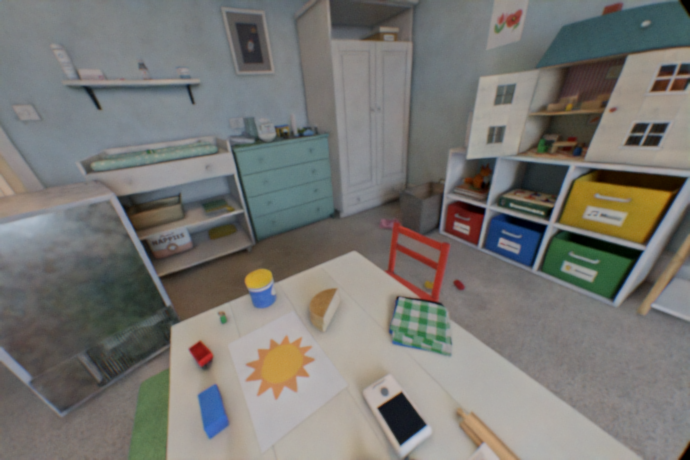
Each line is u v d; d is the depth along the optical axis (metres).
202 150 1.642
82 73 1.609
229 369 0.637
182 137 2.081
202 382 0.614
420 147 2.542
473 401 0.526
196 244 2.152
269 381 0.599
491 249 1.804
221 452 0.487
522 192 1.676
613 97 1.133
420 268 1.737
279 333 0.724
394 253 1.243
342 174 2.336
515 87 1.346
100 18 1.654
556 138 1.504
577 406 0.942
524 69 1.650
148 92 1.880
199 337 0.738
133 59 1.784
